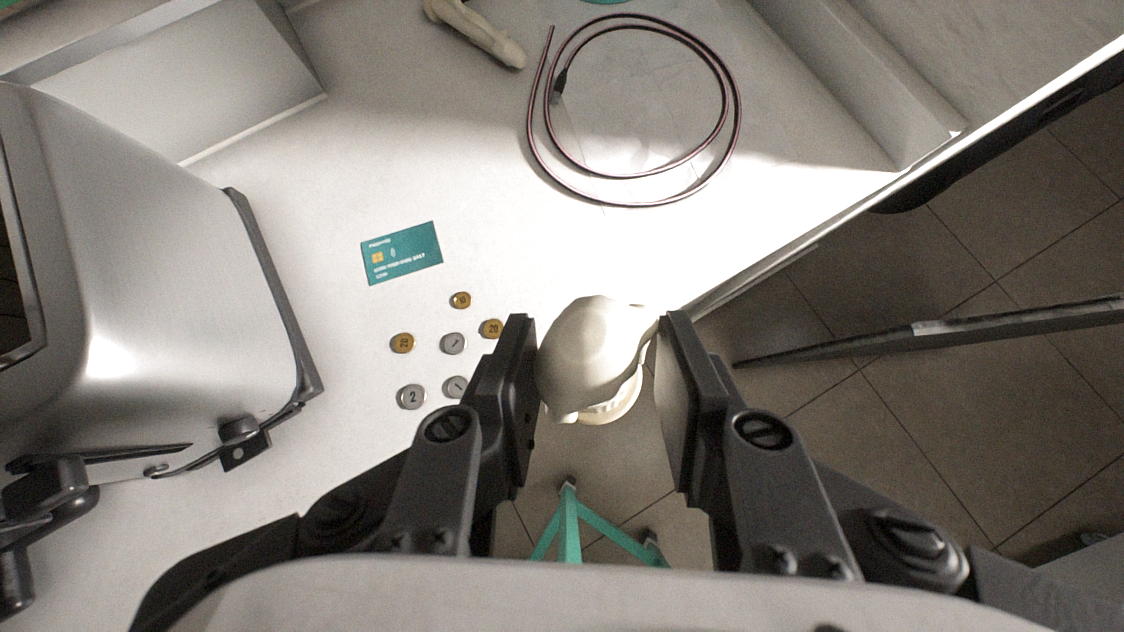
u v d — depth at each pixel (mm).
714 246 408
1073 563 987
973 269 1291
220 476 369
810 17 423
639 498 1157
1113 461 1141
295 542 62
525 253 413
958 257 1302
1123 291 1258
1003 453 1155
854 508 57
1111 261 1283
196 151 449
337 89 472
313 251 422
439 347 392
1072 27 282
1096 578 925
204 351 266
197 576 57
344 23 497
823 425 1189
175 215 304
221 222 356
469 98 463
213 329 281
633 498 1157
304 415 380
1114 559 957
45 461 217
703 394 71
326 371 390
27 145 237
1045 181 1358
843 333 1254
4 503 209
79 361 204
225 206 377
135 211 270
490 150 445
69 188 237
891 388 1209
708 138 434
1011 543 1098
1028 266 1288
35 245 220
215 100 414
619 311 81
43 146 238
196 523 360
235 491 365
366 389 384
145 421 243
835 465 1161
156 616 52
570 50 475
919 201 954
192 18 349
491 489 77
